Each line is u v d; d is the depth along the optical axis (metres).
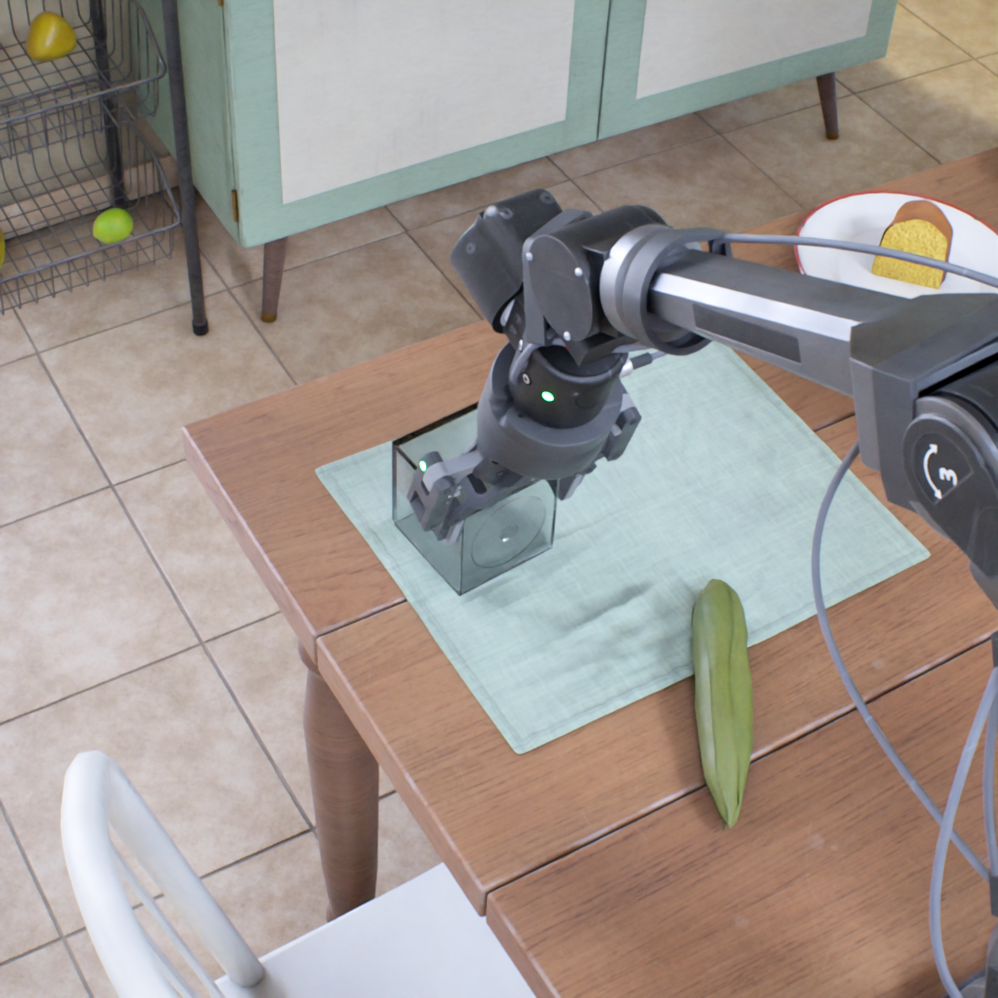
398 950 1.289
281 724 1.947
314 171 2.248
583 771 1.006
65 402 2.304
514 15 2.249
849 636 1.088
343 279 2.512
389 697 1.036
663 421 1.218
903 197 1.406
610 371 0.886
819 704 1.049
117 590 2.073
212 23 2.066
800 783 1.006
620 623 1.085
